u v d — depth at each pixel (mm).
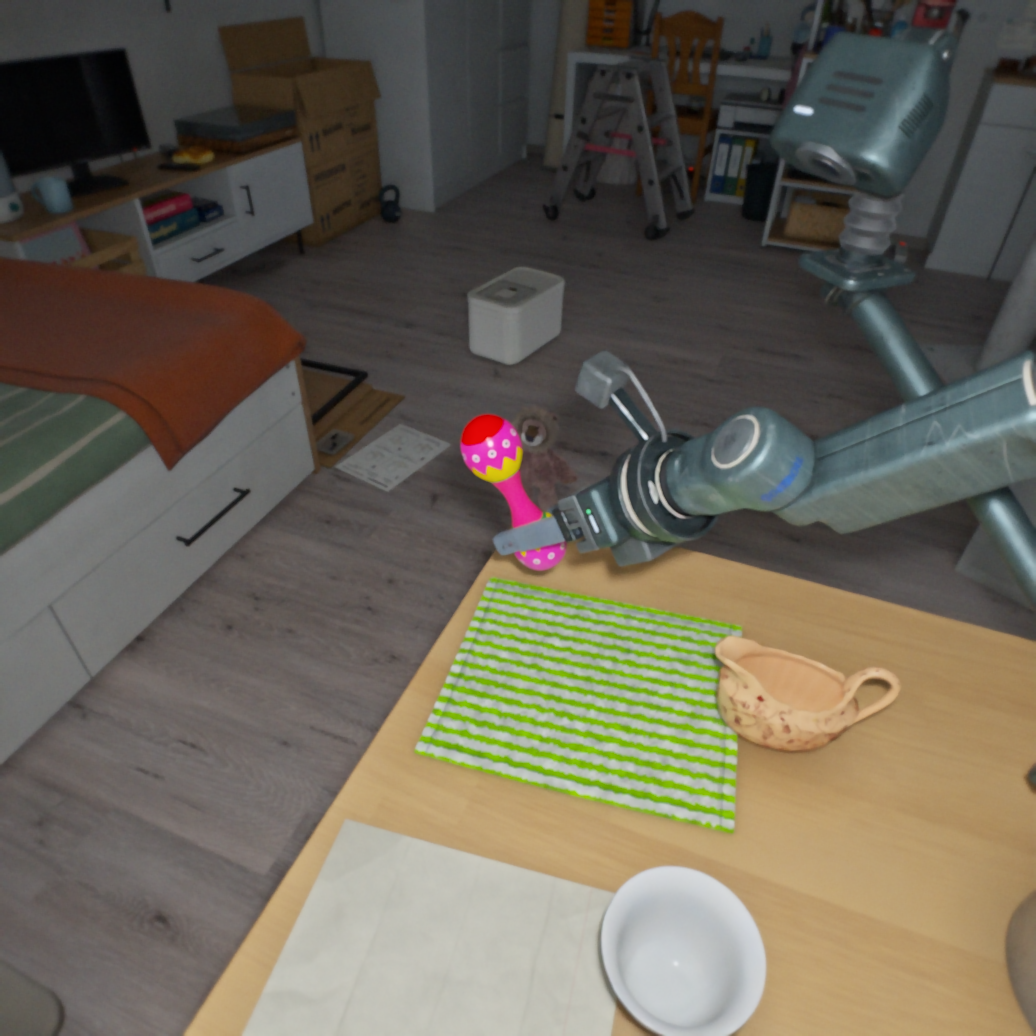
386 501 2011
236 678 1528
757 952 388
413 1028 419
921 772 560
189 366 1509
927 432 333
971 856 508
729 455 375
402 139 3873
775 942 461
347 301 3067
